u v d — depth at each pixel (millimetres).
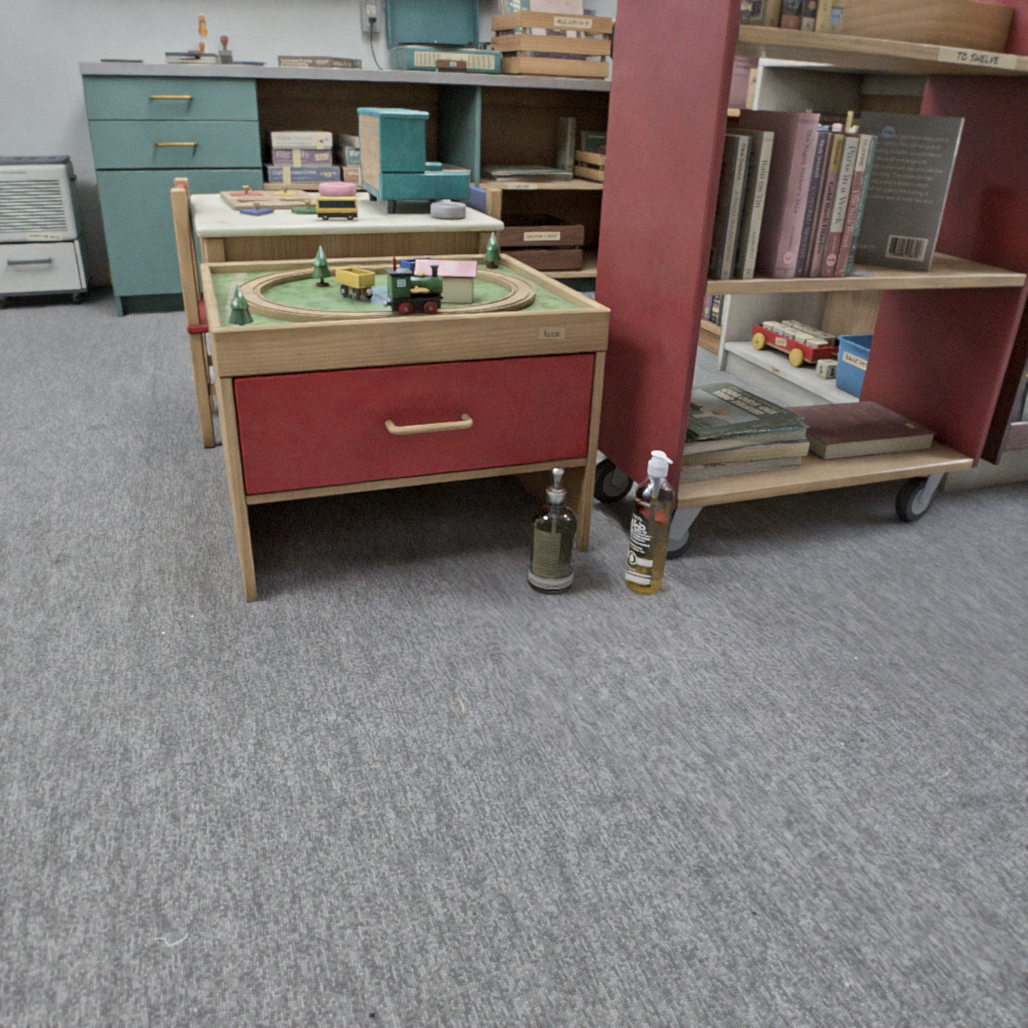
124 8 2940
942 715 1155
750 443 1500
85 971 769
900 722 1139
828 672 1235
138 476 1745
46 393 2179
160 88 2625
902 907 870
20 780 979
